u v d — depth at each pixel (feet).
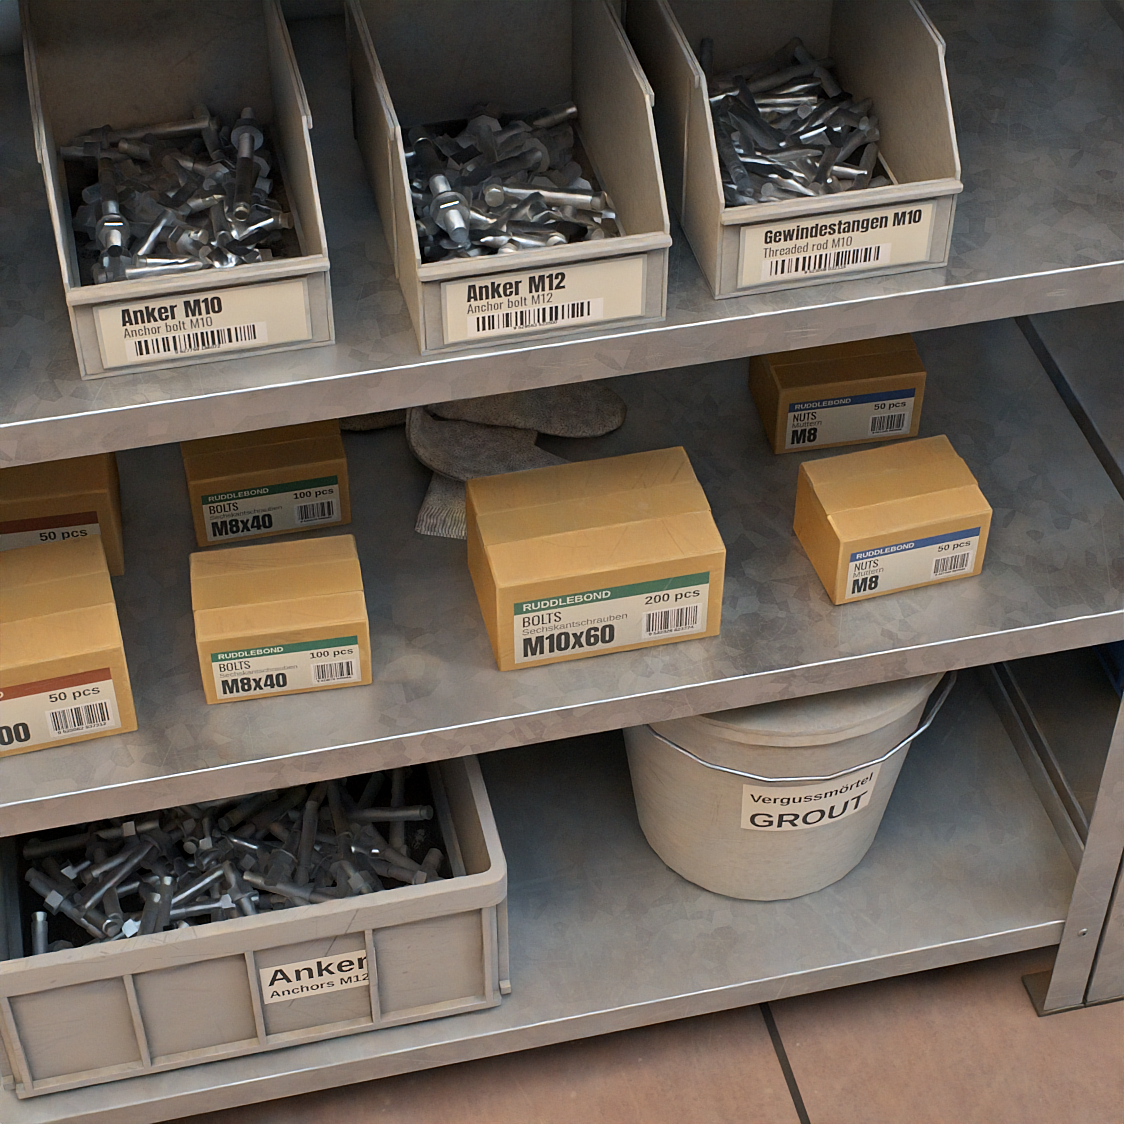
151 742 5.102
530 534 5.174
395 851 6.287
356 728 5.133
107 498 5.299
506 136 4.852
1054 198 4.792
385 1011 5.957
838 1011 6.555
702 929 6.234
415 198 4.616
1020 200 4.786
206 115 4.814
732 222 4.389
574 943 6.200
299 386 4.366
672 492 5.275
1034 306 4.665
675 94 4.585
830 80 4.914
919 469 5.431
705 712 5.302
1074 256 4.649
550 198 4.634
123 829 6.207
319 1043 5.971
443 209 4.447
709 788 5.911
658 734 5.777
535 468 5.692
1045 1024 6.525
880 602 5.420
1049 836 6.468
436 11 4.778
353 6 4.549
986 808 6.540
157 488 5.698
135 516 5.625
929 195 4.456
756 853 6.101
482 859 5.850
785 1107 6.329
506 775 6.623
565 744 6.708
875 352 5.743
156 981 5.649
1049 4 5.343
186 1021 5.789
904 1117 6.307
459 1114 6.310
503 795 6.570
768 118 4.839
